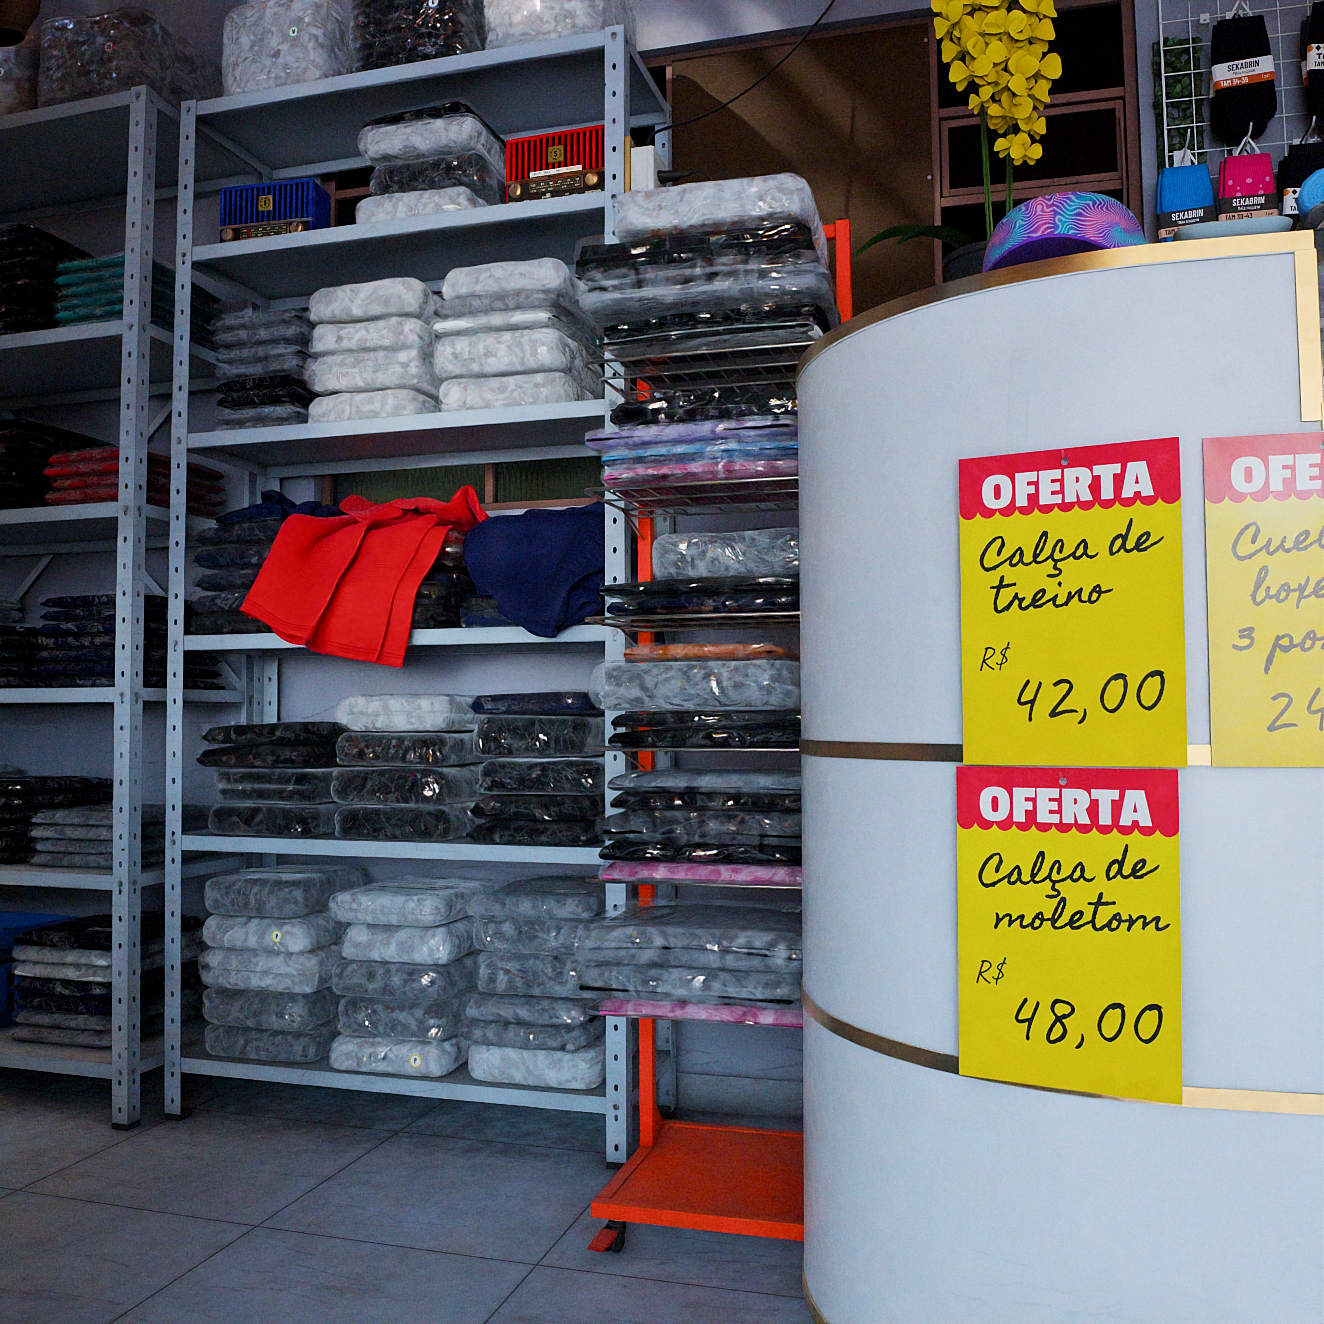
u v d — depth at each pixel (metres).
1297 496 1.040
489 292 2.232
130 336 2.315
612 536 2.113
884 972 1.231
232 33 2.391
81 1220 1.834
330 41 2.362
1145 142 2.231
